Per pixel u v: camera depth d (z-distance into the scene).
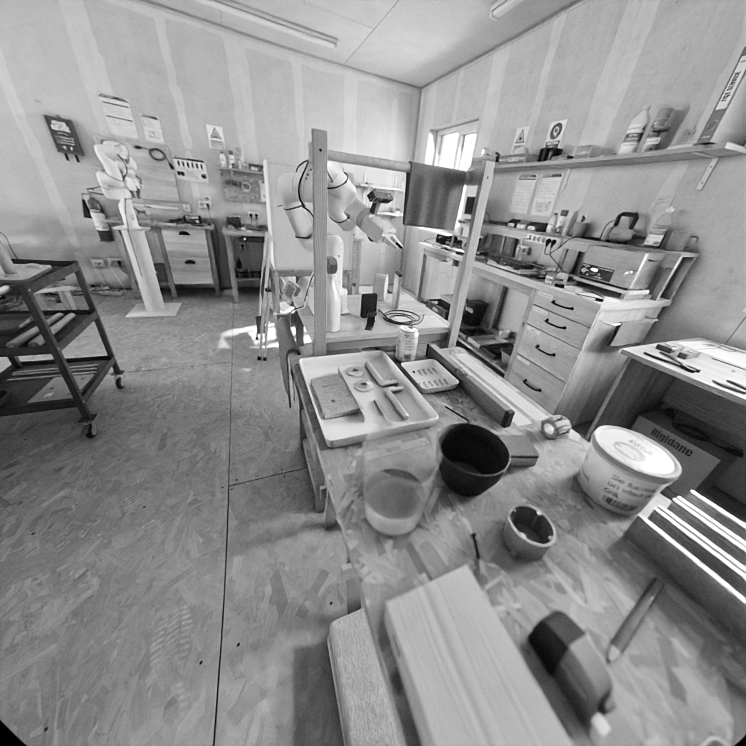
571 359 1.782
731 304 1.611
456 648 0.337
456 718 0.295
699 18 1.641
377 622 0.386
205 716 0.841
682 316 1.783
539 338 1.971
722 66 1.582
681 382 1.736
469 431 0.625
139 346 2.517
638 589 0.455
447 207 0.983
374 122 3.885
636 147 1.808
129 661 0.920
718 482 1.731
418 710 0.307
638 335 1.748
